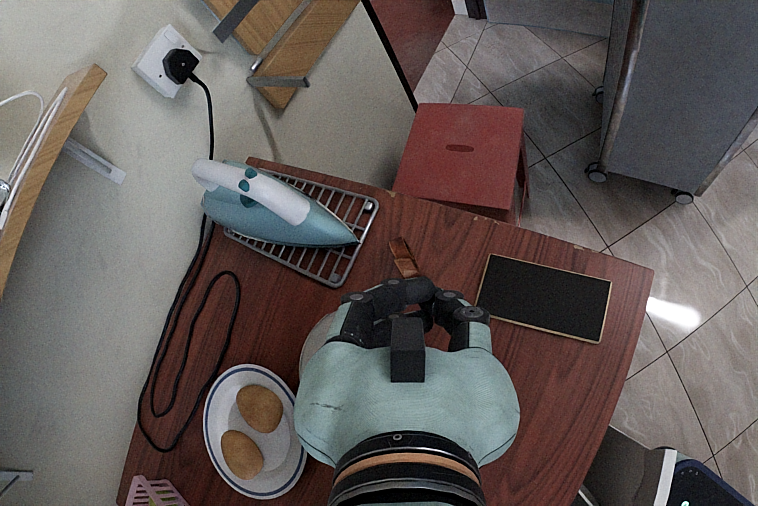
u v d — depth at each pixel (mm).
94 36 335
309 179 570
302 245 504
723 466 646
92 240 430
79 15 302
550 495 301
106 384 485
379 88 997
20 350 332
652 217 1022
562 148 1228
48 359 378
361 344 200
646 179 979
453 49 1592
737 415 687
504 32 1532
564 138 1237
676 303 900
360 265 483
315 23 665
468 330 225
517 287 393
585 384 335
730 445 662
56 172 352
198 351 530
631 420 835
